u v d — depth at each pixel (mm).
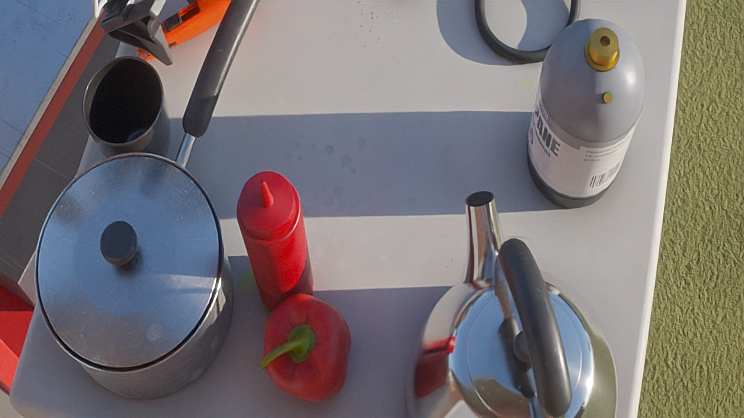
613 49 880
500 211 1043
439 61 1103
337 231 1038
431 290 1016
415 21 1120
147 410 977
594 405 869
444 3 1128
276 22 1122
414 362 927
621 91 895
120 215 929
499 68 1099
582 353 867
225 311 972
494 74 1097
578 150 939
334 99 1089
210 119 984
